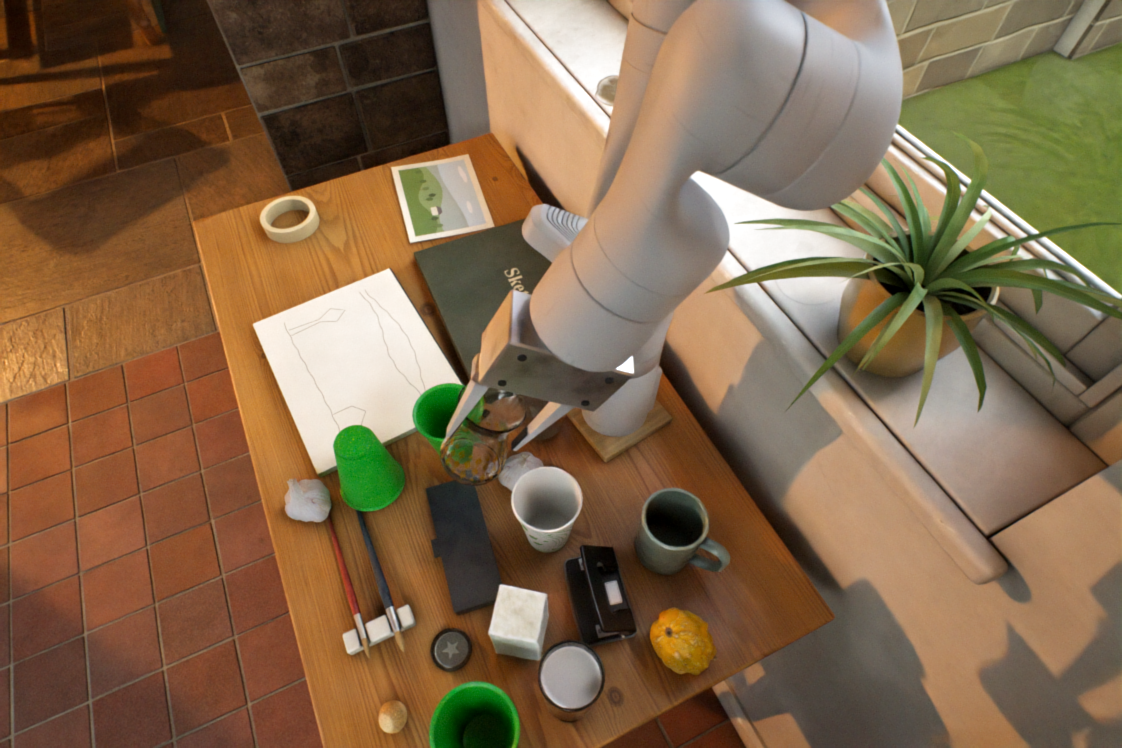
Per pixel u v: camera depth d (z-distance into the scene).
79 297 2.036
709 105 0.242
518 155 1.284
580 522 0.814
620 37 0.972
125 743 1.342
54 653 1.444
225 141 2.469
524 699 0.703
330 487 0.847
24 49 2.861
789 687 1.042
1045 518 0.480
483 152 1.228
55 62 2.797
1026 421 0.594
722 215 0.333
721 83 0.237
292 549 0.801
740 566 0.780
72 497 1.655
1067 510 0.461
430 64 1.577
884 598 0.707
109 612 1.492
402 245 1.093
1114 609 0.456
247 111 2.573
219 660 1.430
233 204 2.267
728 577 0.772
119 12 3.031
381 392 0.914
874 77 0.250
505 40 1.115
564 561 0.787
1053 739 0.556
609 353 0.373
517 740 0.589
